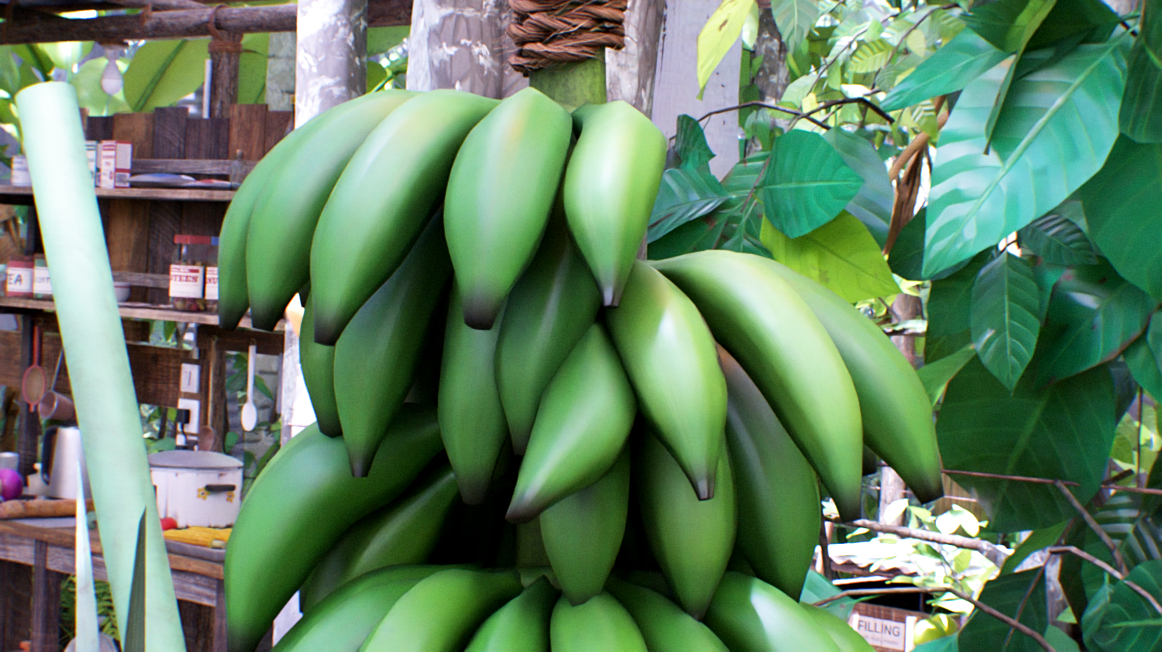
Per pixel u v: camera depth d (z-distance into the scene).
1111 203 1.697
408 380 0.737
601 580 0.718
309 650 0.738
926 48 2.641
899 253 1.907
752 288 0.725
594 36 0.767
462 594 0.733
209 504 5.892
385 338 0.728
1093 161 1.645
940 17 2.477
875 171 1.921
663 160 0.709
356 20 2.809
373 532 0.779
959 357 2.623
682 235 1.868
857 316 0.762
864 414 0.754
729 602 0.739
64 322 1.670
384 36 10.590
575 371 0.699
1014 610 2.053
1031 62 1.693
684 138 2.023
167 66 9.274
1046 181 1.655
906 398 0.754
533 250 0.684
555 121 0.708
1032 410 1.890
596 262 0.683
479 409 0.712
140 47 9.143
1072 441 1.873
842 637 0.750
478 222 0.676
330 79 2.801
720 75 2.185
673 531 0.720
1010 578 2.064
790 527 0.743
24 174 6.626
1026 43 1.684
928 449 0.757
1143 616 1.595
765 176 1.837
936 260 1.690
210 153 6.263
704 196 1.871
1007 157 1.677
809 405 0.708
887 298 3.511
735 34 1.400
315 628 0.743
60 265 1.675
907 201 8.414
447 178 0.719
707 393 0.689
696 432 0.685
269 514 0.758
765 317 0.718
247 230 0.775
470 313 0.674
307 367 0.767
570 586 0.716
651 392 0.689
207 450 6.155
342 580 0.780
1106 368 1.849
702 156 1.988
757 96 8.850
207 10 6.440
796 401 0.712
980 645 2.075
